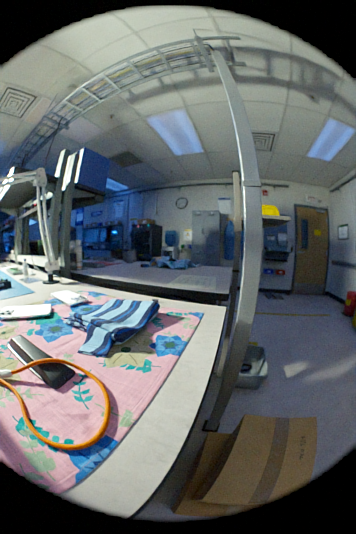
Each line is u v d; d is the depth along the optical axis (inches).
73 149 80.31
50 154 77.66
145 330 11.89
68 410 3.71
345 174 61.41
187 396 5.61
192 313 15.56
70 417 3.39
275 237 125.57
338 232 90.60
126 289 32.48
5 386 3.09
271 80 23.02
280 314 82.69
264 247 128.66
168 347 9.71
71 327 10.84
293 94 25.07
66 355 7.39
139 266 51.84
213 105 48.81
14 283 20.08
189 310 16.48
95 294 20.11
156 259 54.29
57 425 2.72
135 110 53.95
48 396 4.01
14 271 27.46
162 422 4.12
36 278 26.08
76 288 22.28
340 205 81.70
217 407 20.37
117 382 6.17
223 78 14.31
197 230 134.79
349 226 72.74
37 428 2.06
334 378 23.07
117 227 187.16
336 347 37.33
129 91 39.98
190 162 112.93
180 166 121.03
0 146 41.66
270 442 6.56
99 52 13.69
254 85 29.56
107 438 2.93
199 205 149.93
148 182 158.84
